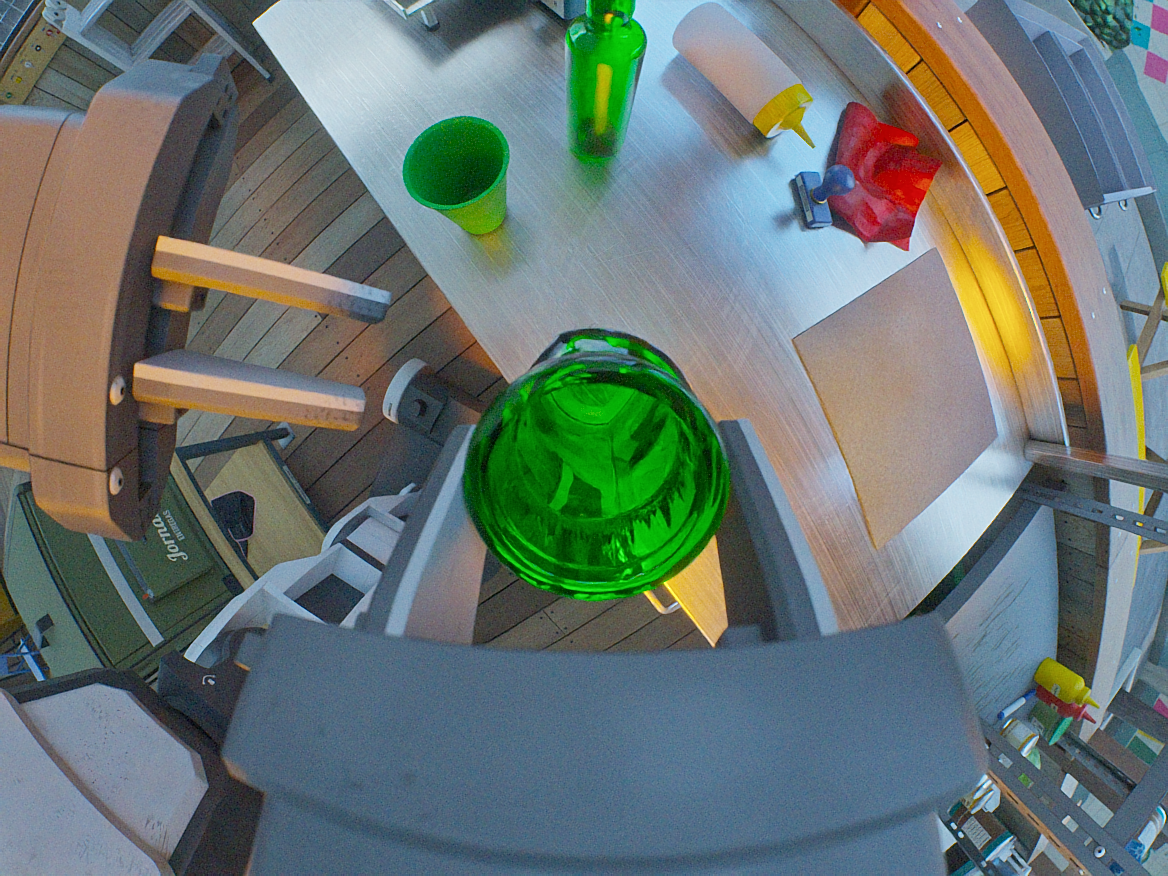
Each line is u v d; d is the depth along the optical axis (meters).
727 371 0.386
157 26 0.525
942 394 0.388
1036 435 0.386
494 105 0.350
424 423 1.055
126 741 0.118
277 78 1.083
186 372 0.067
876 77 0.307
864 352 0.382
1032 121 0.232
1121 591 0.322
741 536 0.074
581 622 1.354
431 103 0.347
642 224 0.369
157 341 0.075
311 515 1.136
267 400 0.082
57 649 0.336
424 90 0.345
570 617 1.351
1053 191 0.244
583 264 0.373
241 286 0.070
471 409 1.073
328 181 1.161
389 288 1.215
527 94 0.349
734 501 0.079
